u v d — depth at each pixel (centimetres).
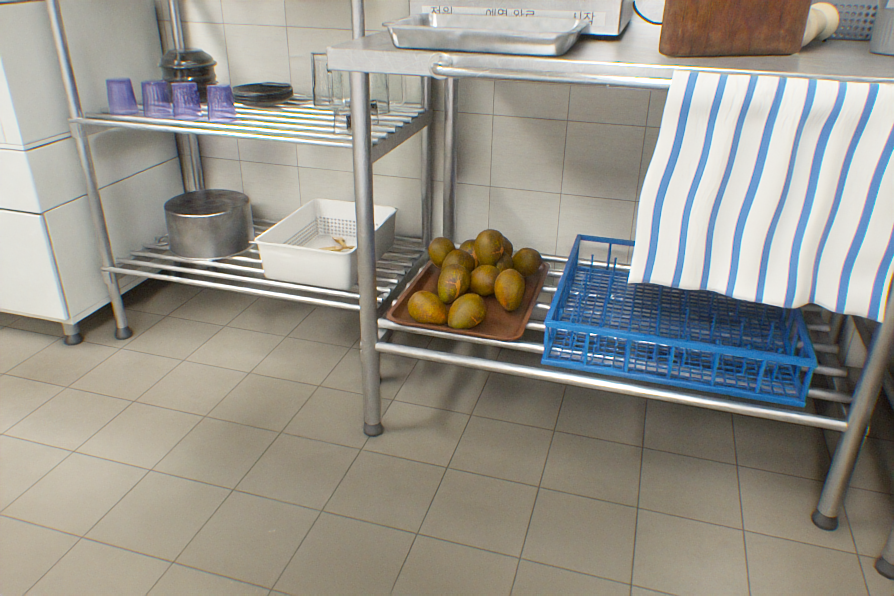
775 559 130.9
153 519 138.1
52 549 131.0
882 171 99.9
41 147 173.0
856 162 101.4
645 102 178.2
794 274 109.0
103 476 148.9
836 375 146.0
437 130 197.3
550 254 197.2
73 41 177.7
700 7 112.5
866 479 150.9
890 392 138.5
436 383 181.8
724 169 105.7
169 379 182.0
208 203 199.1
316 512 140.3
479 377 184.6
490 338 153.4
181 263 244.7
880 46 121.5
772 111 101.0
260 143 215.5
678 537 135.5
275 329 206.1
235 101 184.0
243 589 123.5
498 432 163.9
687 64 109.7
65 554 130.0
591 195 192.3
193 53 187.4
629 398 176.8
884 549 127.6
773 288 111.7
